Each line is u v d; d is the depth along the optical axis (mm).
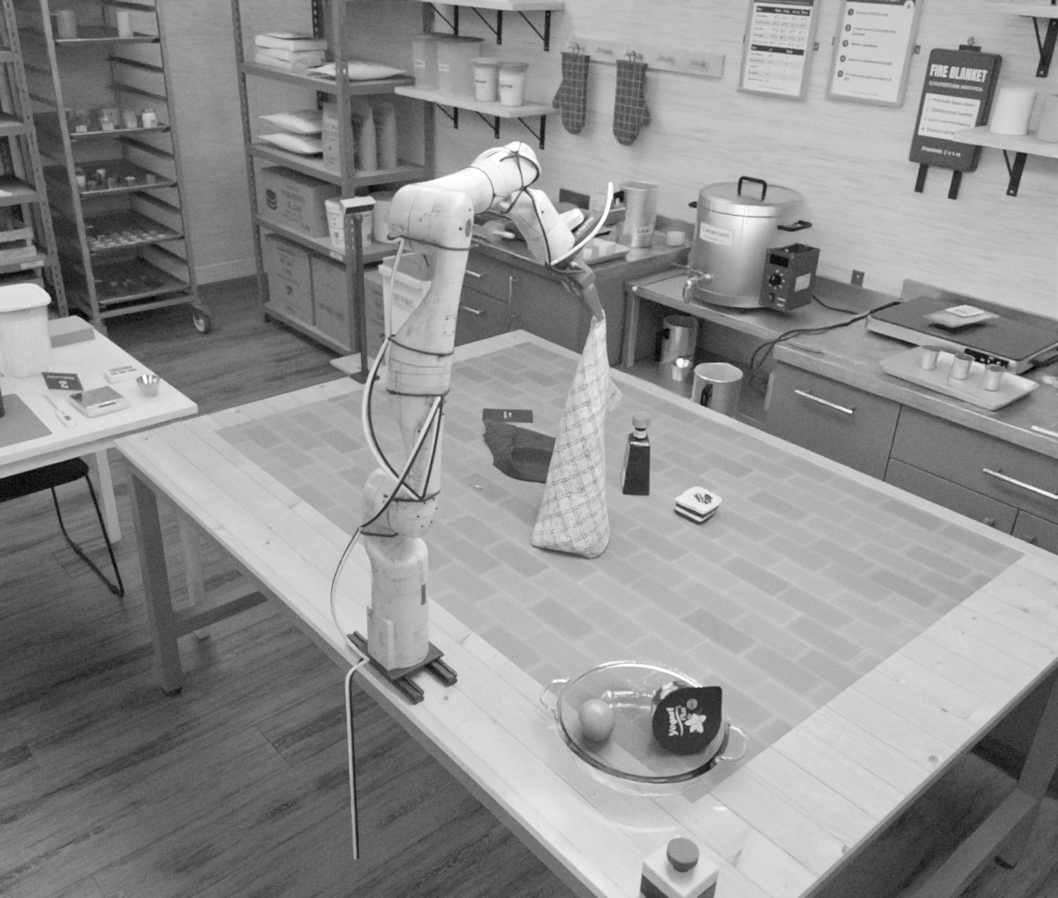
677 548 1982
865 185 2976
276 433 2394
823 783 1439
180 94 5320
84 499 3568
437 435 1415
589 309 1799
